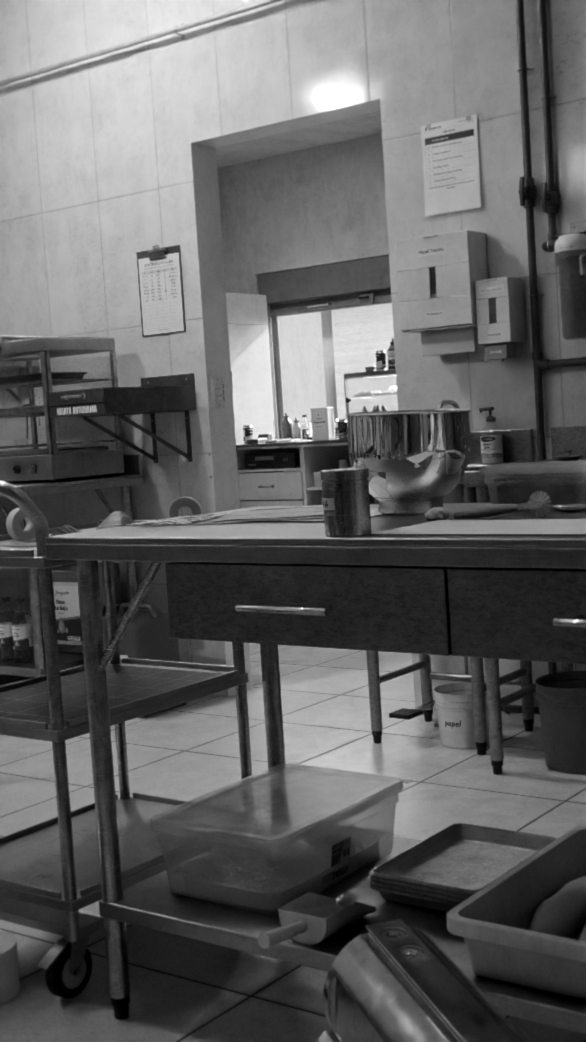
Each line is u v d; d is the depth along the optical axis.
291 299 8.788
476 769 3.890
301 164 8.625
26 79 5.476
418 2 4.356
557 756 3.800
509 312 4.156
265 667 2.739
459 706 4.110
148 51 5.068
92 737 2.345
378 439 2.257
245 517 2.400
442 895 2.193
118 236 5.256
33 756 4.393
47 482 5.010
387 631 1.922
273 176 8.768
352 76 4.536
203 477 5.116
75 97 5.320
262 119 4.780
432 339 4.389
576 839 2.288
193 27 4.882
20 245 5.595
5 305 5.687
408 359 4.515
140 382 5.263
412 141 4.421
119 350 5.314
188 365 5.105
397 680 5.258
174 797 3.799
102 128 5.250
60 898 2.456
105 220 5.289
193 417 5.116
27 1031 2.365
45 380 4.896
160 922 2.289
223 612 2.106
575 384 4.160
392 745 4.234
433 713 4.596
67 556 2.292
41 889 2.482
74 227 5.396
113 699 2.659
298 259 8.714
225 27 4.838
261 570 2.051
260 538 2.034
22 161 5.538
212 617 2.121
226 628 2.105
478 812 3.476
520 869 2.127
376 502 4.209
